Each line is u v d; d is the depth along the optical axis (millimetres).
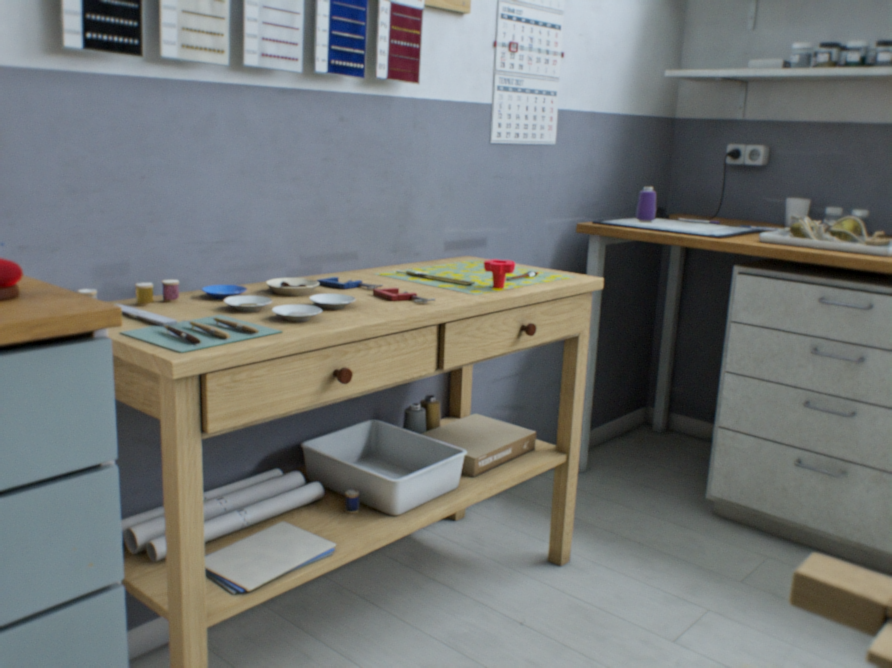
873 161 2749
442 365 1727
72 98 1510
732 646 1949
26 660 1044
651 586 2194
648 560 2328
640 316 3258
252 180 1825
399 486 1785
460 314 1723
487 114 2365
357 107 2008
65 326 991
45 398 1001
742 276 2405
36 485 1024
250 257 1858
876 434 2229
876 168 2746
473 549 2349
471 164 2353
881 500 2245
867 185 2771
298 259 1959
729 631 2008
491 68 2342
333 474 1901
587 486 2801
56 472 1028
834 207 2849
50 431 1013
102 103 1552
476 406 2578
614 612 2068
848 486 2296
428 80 2168
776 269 2399
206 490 1885
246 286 1828
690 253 3215
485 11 2280
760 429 2436
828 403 2299
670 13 3007
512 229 2549
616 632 1985
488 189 2429
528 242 2622
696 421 3294
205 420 1321
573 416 2174
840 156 2813
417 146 2182
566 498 2226
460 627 1979
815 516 2368
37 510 1019
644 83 2963
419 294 1819
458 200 2340
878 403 2214
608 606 2093
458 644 1914
